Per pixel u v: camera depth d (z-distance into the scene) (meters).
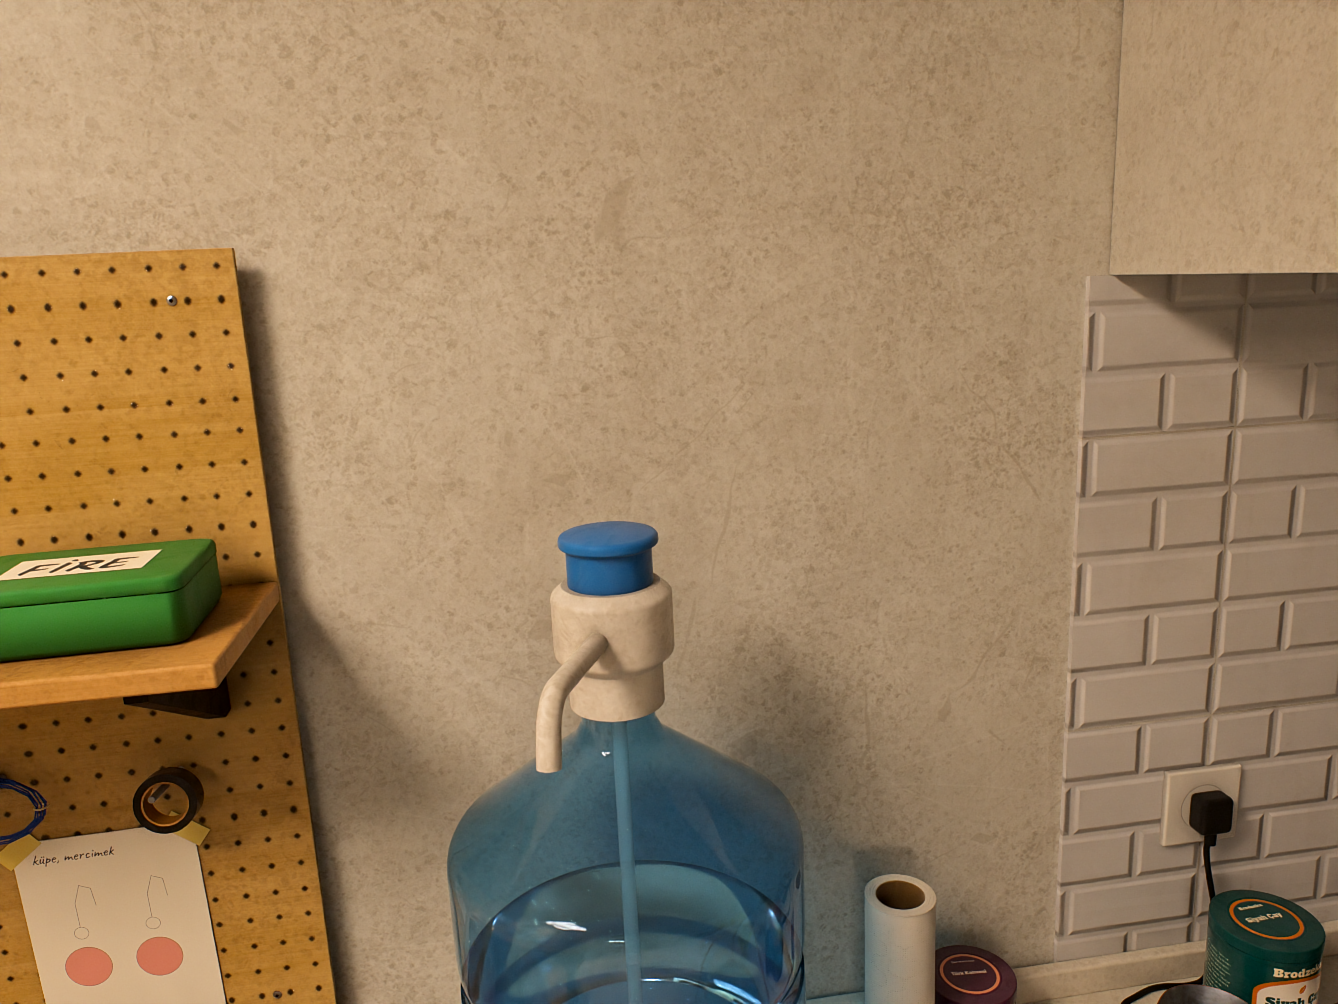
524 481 0.865
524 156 0.808
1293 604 1.003
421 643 0.882
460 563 0.872
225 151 0.774
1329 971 1.066
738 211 0.843
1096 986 1.049
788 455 0.896
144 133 0.763
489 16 0.782
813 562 0.921
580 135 0.811
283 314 0.806
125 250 0.778
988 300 0.893
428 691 0.892
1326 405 0.960
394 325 0.821
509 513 0.869
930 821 1.000
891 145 0.850
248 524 0.814
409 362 0.829
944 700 0.973
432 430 0.843
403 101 0.785
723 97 0.821
